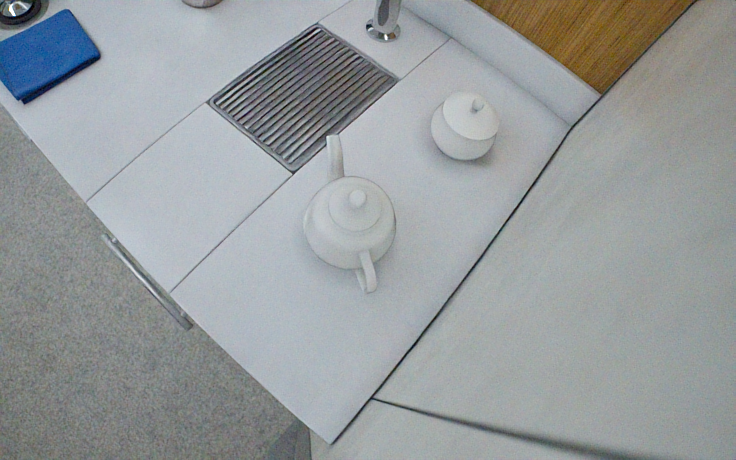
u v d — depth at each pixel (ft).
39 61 1.751
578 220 0.834
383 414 1.110
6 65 1.723
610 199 0.731
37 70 1.731
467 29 2.014
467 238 1.719
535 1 1.665
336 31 2.047
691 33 0.992
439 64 2.048
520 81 2.039
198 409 4.029
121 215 1.574
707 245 0.355
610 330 0.422
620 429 0.296
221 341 1.460
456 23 2.031
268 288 1.549
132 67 1.833
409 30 2.114
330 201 1.357
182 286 1.510
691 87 0.703
